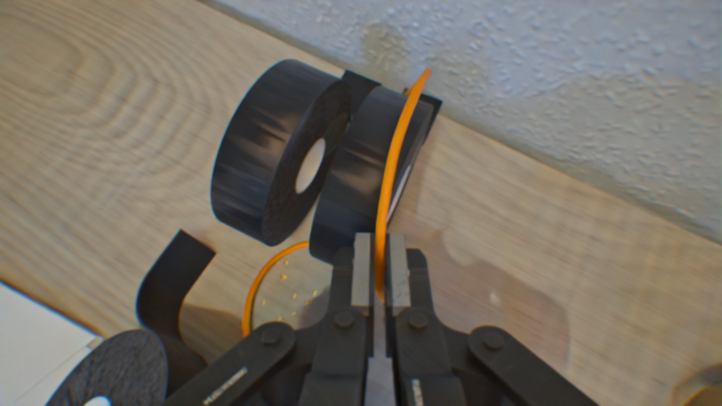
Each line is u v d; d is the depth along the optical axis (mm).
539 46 204
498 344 109
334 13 257
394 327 122
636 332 222
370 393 212
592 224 243
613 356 218
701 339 221
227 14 317
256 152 169
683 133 204
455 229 242
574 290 230
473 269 234
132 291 229
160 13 296
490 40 216
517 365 105
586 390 213
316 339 119
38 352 212
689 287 231
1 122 265
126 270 233
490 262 235
